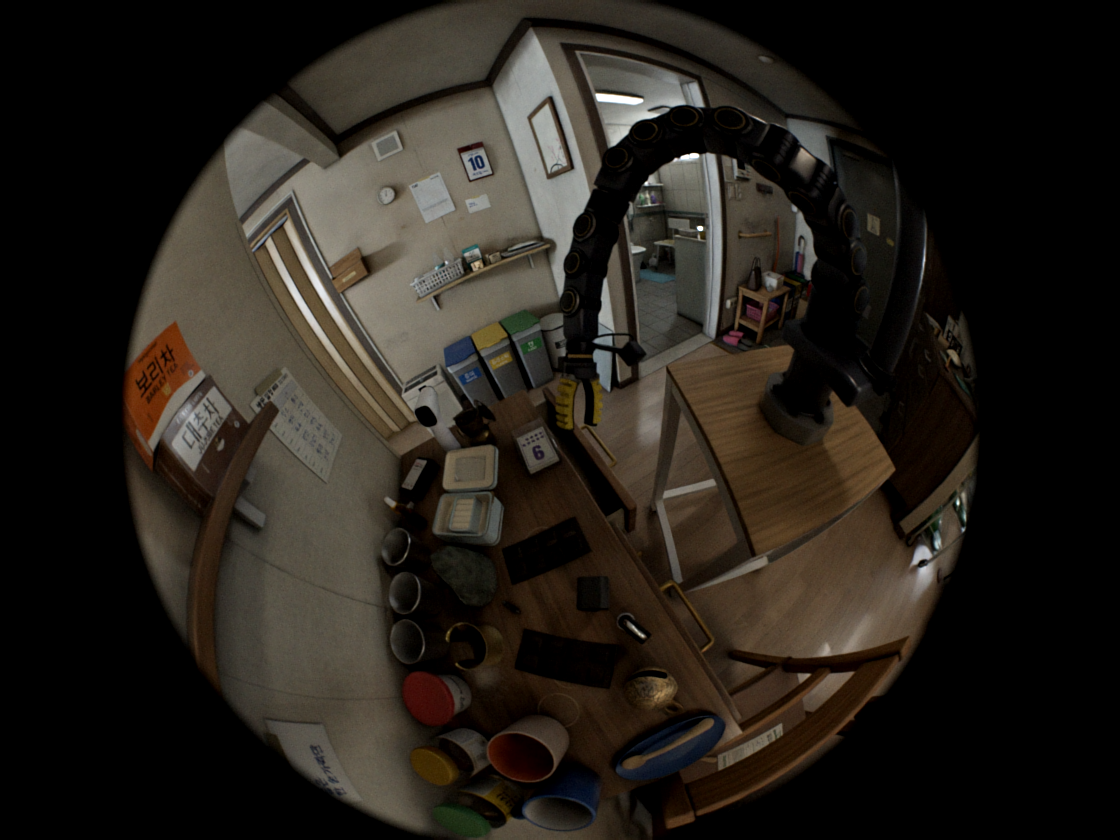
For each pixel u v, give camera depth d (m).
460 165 1.019
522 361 1.767
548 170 0.951
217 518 0.064
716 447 0.383
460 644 0.279
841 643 0.296
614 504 0.467
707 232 1.287
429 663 0.258
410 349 1.661
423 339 1.663
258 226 0.546
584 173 0.787
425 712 0.159
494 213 1.319
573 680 0.219
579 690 0.210
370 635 0.220
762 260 1.486
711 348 1.754
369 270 1.202
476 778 0.097
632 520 0.424
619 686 0.203
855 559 0.506
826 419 0.287
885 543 0.416
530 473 0.466
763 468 0.328
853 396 0.176
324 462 0.321
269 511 0.174
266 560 0.137
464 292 1.588
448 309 1.614
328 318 1.294
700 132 0.130
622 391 1.689
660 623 0.247
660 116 0.142
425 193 1.058
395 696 0.170
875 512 0.554
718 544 0.898
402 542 0.385
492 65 0.434
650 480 1.213
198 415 0.071
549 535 0.369
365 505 0.385
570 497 0.412
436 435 0.499
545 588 0.321
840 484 0.244
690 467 1.190
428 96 0.559
